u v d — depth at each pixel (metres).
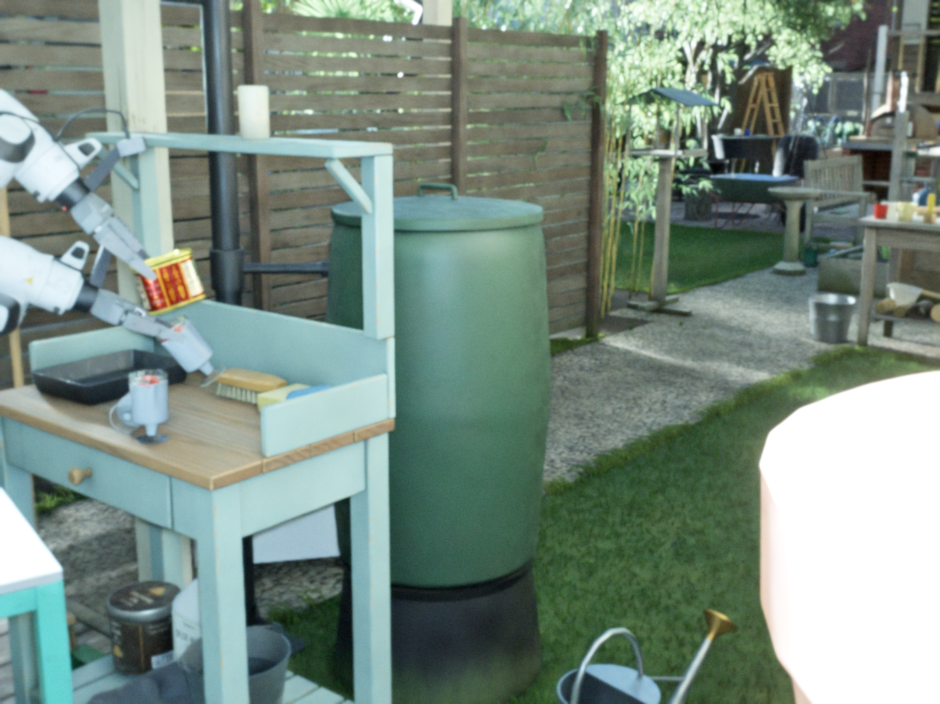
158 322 2.001
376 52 5.008
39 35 3.751
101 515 3.973
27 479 2.296
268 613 3.175
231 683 1.903
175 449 1.926
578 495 4.207
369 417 2.062
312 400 1.939
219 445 1.948
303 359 2.233
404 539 2.627
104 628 3.142
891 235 6.369
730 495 4.217
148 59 2.473
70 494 4.151
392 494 2.602
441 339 2.496
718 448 4.730
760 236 11.708
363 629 2.191
